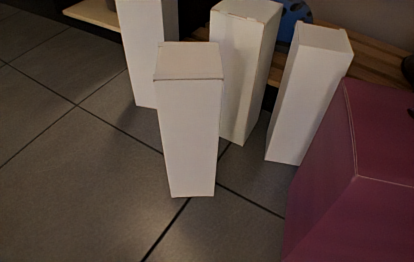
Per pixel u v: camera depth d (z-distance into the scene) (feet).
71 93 2.630
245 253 1.670
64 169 2.023
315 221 1.156
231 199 1.928
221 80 1.154
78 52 3.146
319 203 1.164
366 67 2.523
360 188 0.890
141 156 2.147
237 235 1.750
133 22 1.870
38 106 2.487
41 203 1.814
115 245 1.660
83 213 1.792
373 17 2.940
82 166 2.052
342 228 1.130
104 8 3.143
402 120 1.002
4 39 3.397
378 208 0.954
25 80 2.760
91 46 3.242
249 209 1.880
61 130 2.291
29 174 1.968
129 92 2.663
